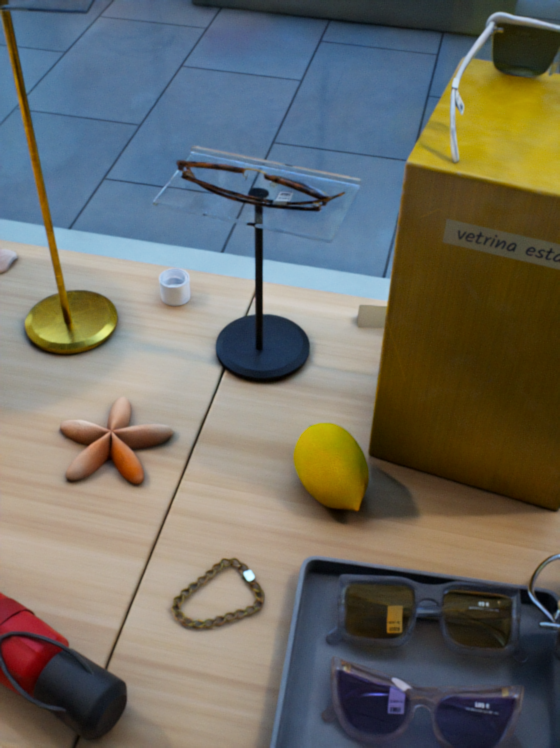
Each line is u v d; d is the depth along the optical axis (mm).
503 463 741
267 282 971
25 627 622
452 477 776
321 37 2664
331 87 2442
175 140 2236
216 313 934
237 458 796
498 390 689
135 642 668
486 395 697
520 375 671
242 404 842
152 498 763
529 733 619
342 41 2646
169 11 2785
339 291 1118
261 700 637
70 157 2175
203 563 718
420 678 647
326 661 655
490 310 641
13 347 894
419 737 616
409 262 639
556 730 620
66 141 2228
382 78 2482
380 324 919
